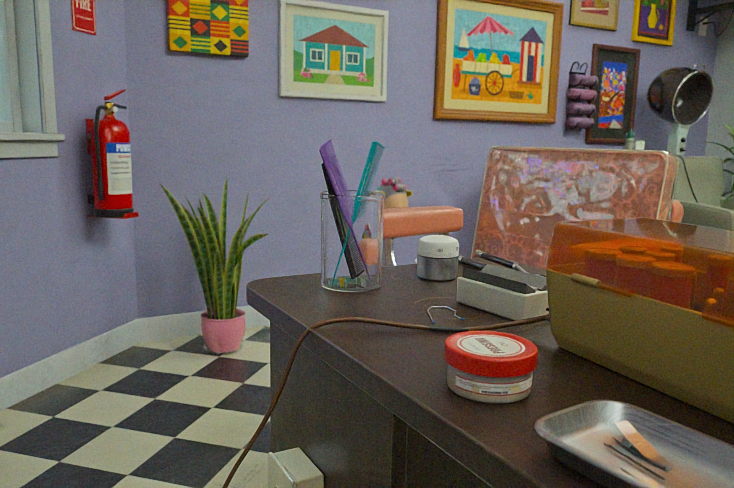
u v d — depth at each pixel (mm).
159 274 2893
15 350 2209
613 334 549
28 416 2111
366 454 655
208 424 2079
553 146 3966
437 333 670
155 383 2412
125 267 2768
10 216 2150
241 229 2567
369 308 763
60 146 2350
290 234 3181
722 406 464
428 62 3417
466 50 3517
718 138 4633
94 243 2565
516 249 1718
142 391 2334
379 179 3384
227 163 2965
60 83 2329
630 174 1479
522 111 3785
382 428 621
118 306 2739
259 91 2984
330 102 3172
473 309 768
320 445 761
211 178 2939
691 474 388
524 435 442
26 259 2229
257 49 2947
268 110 3021
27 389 2254
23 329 2237
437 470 641
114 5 2585
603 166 1535
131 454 1875
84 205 2494
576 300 584
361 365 576
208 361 2657
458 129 3586
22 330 2233
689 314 472
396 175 3433
